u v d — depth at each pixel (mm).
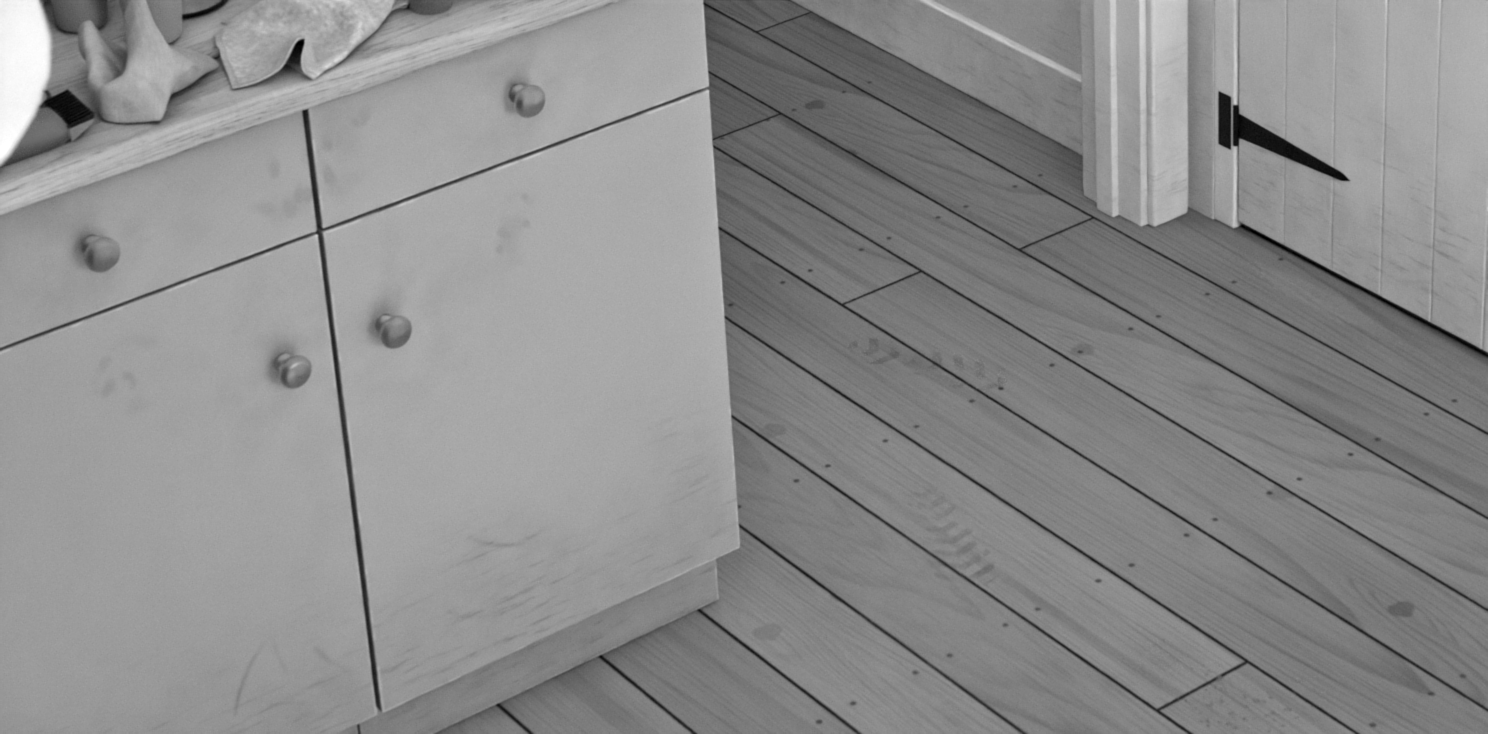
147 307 3267
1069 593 3941
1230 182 4679
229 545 3416
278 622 3485
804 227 4748
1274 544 4017
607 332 3641
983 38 5022
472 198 3471
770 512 4112
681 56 3586
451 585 3615
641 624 3882
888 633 3883
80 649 3342
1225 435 4233
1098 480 4152
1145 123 4657
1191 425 4256
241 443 3386
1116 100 4674
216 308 3317
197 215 3270
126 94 3195
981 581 3969
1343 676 3782
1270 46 4533
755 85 5152
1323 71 4461
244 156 3282
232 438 3377
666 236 3651
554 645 3809
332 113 3331
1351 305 4508
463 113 3430
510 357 3568
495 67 3437
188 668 3432
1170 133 4672
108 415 3277
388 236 3420
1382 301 4515
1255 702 3745
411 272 3452
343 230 3383
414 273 3455
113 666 3373
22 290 3175
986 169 4885
